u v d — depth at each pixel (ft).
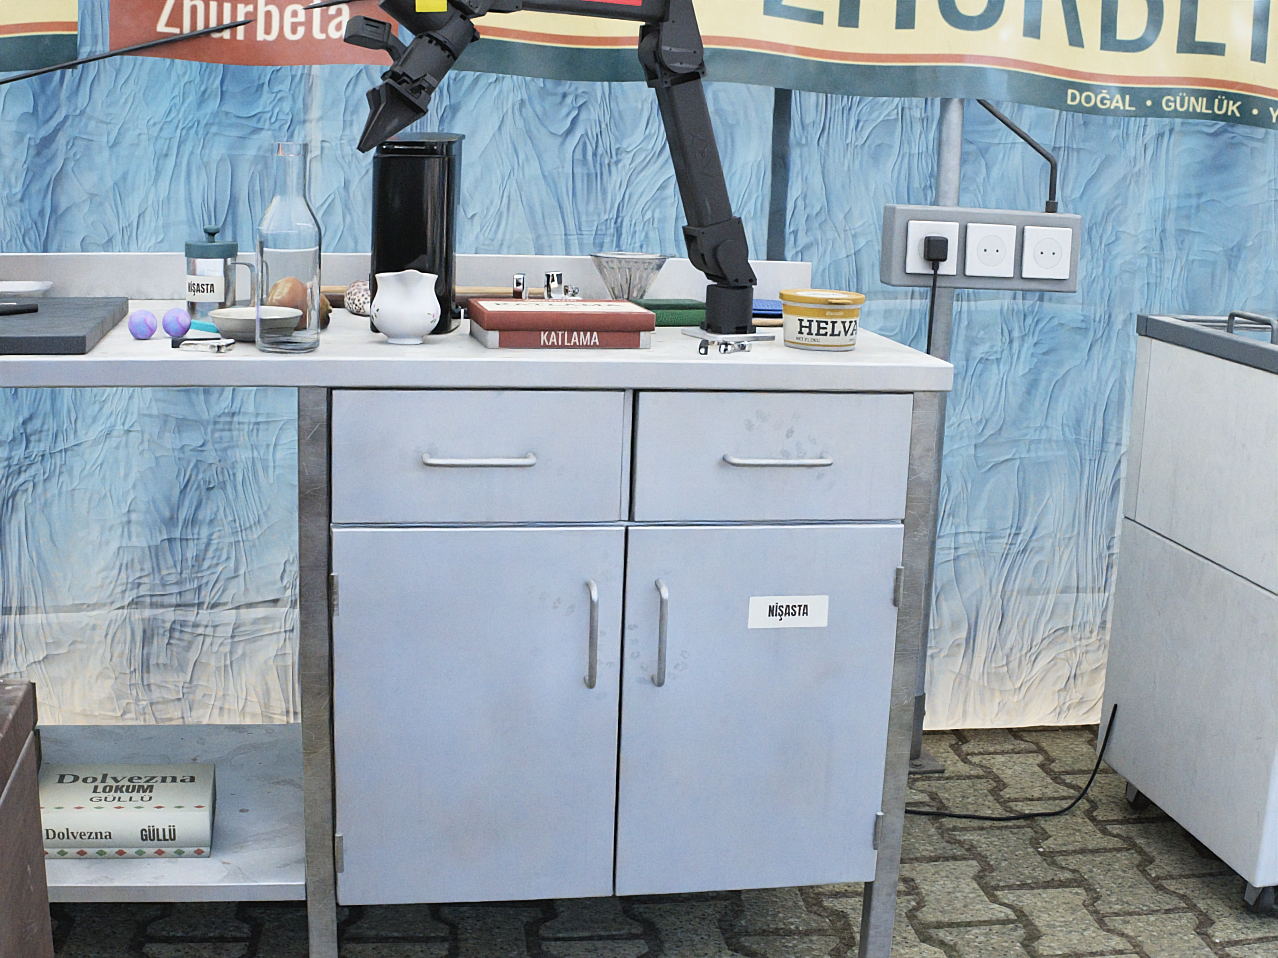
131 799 6.831
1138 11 9.168
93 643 9.135
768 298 8.473
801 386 6.449
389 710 6.458
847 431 6.565
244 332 6.366
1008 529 10.015
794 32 8.834
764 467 6.532
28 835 1.946
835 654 6.761
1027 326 9.767
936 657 10.079
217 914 7.578
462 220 9.012
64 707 9.167
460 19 6.326
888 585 6.739
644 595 6.553
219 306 7.016
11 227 8.588
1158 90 9.296
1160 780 8.521
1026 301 9.756
